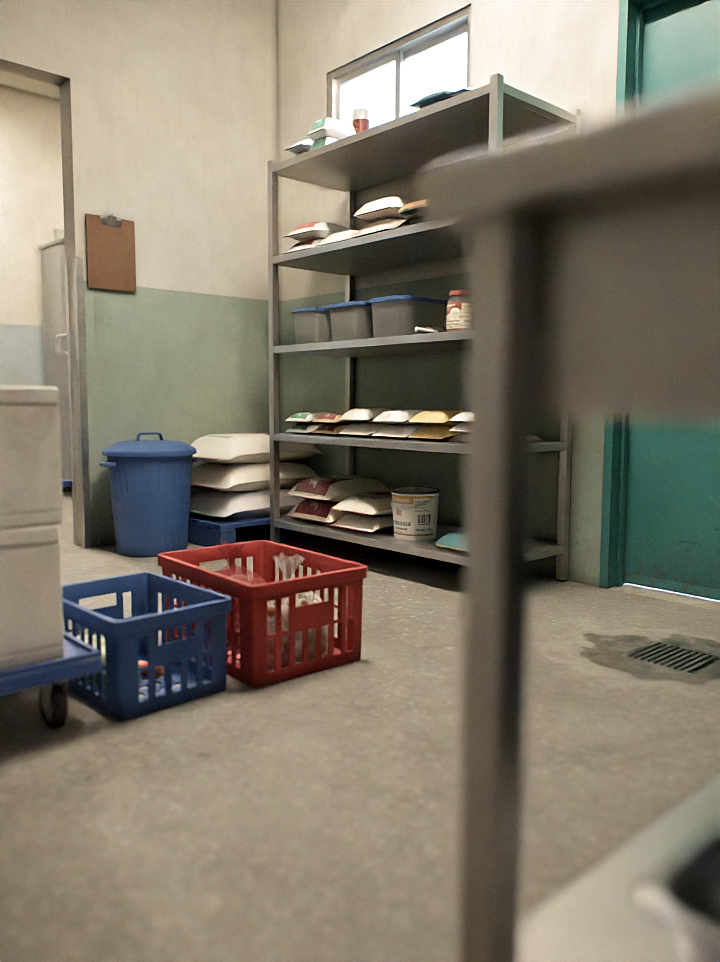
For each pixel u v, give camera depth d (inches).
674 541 106.60
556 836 47.76
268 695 70.42
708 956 22.32
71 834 47.82
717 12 98.07
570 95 110.35
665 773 55.89
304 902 41.41
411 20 131.61
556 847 46.58
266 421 164.24
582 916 28.40
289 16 155.48
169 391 148.67
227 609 70.23
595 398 22.37
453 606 101.09
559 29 110.98
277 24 158.48
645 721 64.96
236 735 62.00
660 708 67.71
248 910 40.74
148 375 145.53
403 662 79.41
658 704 68.61
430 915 40.39
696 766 56.97
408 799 52.13
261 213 159.55
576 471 113.46
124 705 64.36
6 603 58.11
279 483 147.08
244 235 157.23
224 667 71.09
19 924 39.60
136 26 138.98
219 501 142.38
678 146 17.55
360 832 48.13
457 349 123.54
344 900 41.58
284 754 58.70
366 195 142.36
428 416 112.27
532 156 20.40
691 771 56.20
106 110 136.50
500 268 22.63
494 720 23.87
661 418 20.94
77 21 132.04
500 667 23.68
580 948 26.72
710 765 57.14
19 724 63.98
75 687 70.08
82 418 137.65
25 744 60.27
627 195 20.32
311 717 65.57
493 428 23.19
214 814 50.17
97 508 140.82
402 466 139.88
